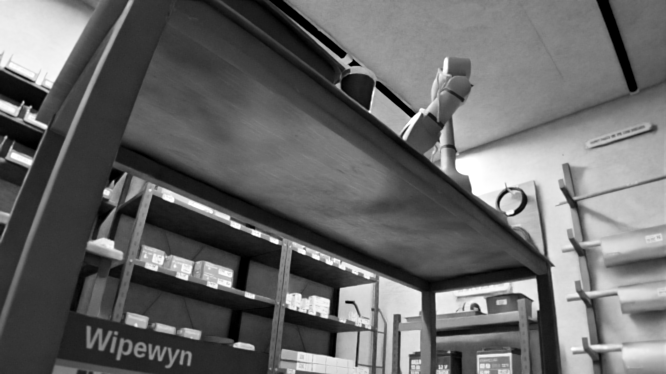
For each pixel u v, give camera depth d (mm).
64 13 2342
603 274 2522
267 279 3014
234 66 690
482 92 2983
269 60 636
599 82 2730
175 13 536
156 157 993
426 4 2341
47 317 333
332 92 733
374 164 946
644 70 2566
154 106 805
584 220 2736
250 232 2439
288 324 3046
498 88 2924
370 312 3763
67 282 353
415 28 2515
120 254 1807
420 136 1068
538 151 3177
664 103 2582
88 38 641
